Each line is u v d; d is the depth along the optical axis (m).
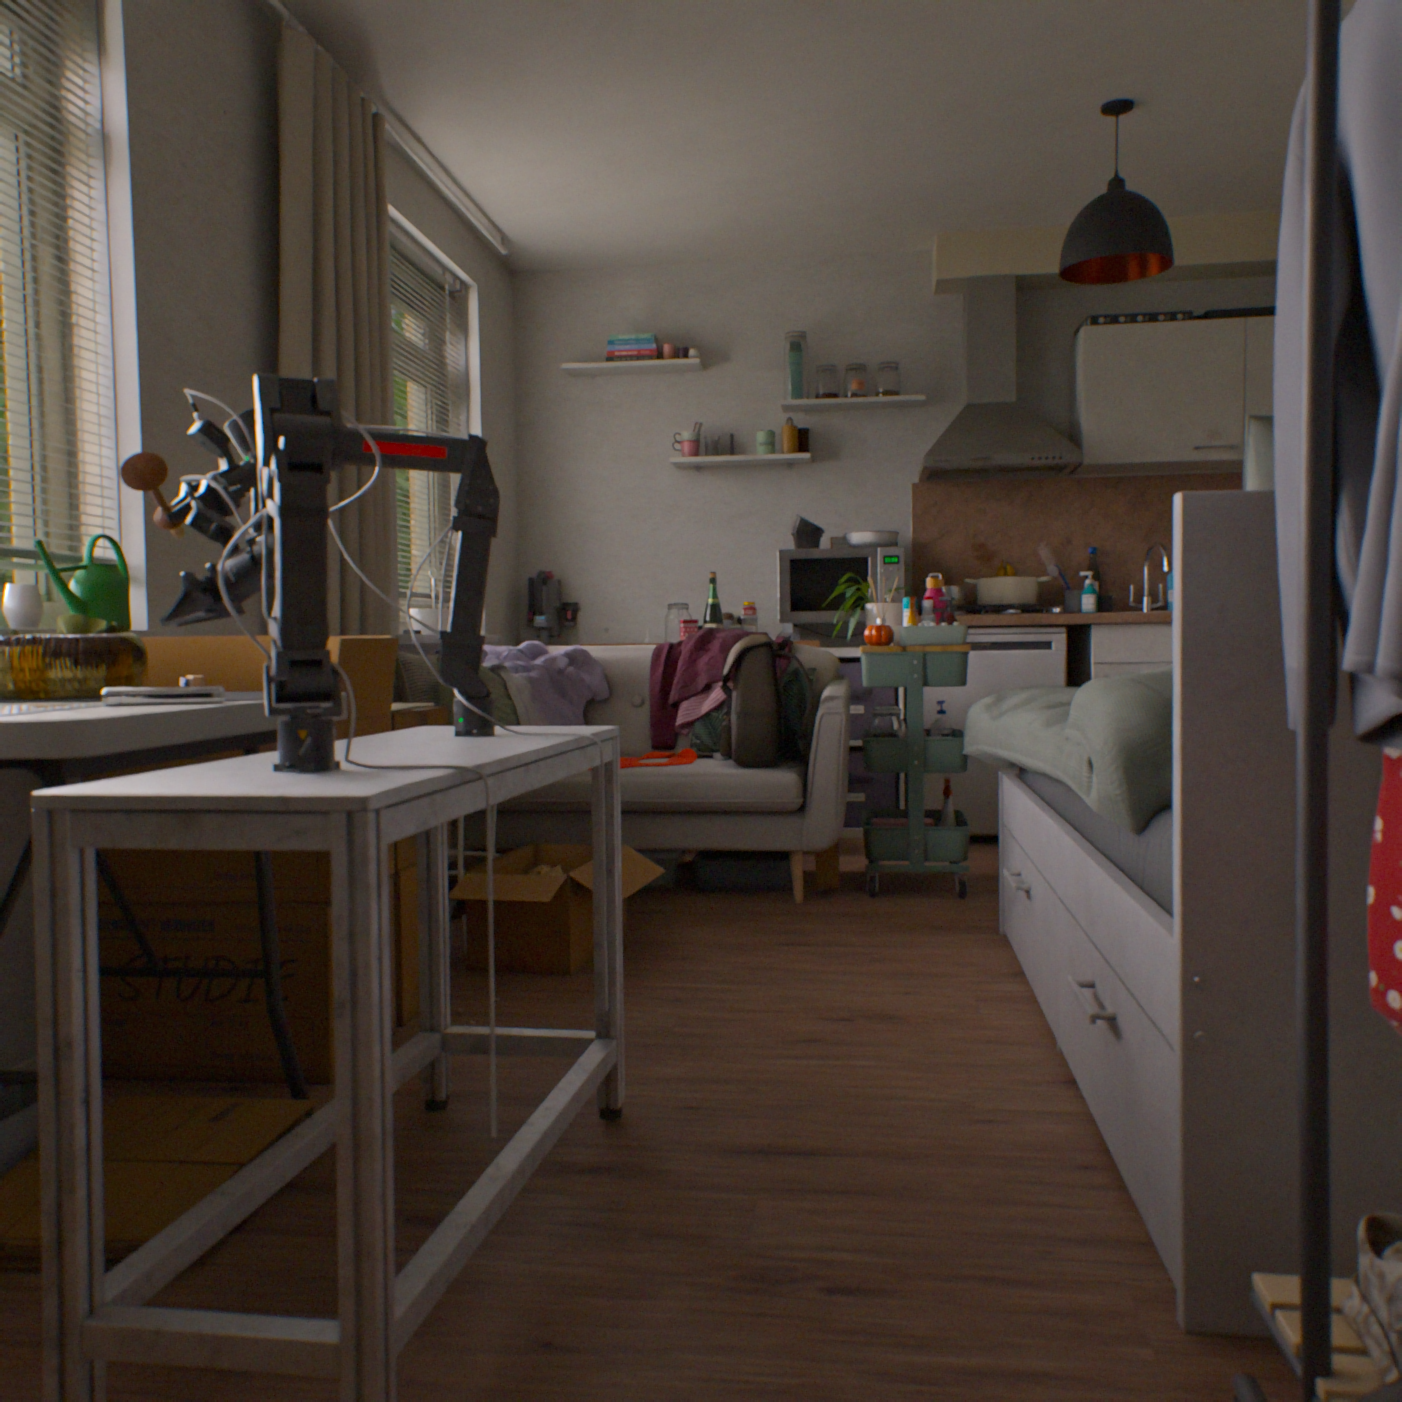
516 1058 2.536
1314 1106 1.137
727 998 2.939
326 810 1.238
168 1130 2.016
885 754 4.074
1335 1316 1.246
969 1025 2.714
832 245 5.481
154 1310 1.327
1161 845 1.784
